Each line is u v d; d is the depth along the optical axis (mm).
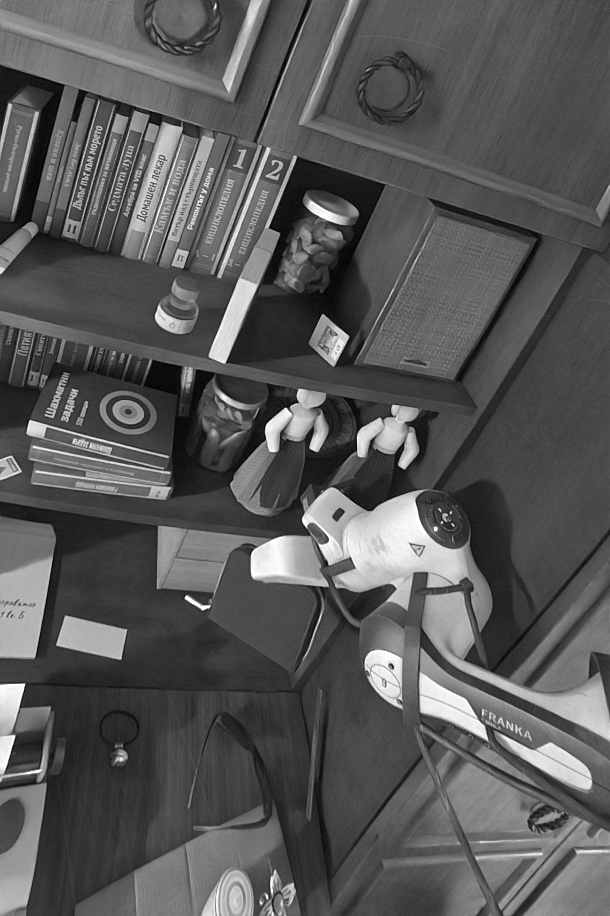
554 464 653
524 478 689
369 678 550
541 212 640
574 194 639
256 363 706
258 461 813
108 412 782
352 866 756
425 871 789
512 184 617
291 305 868
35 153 797
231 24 512
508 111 587
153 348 663
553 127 602
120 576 1080
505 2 543
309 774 884
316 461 936
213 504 809
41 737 756
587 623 582
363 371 773
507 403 761
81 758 804
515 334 762
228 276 858
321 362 758
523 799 753
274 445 783
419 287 743
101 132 750
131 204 793
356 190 1030
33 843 673
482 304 771
